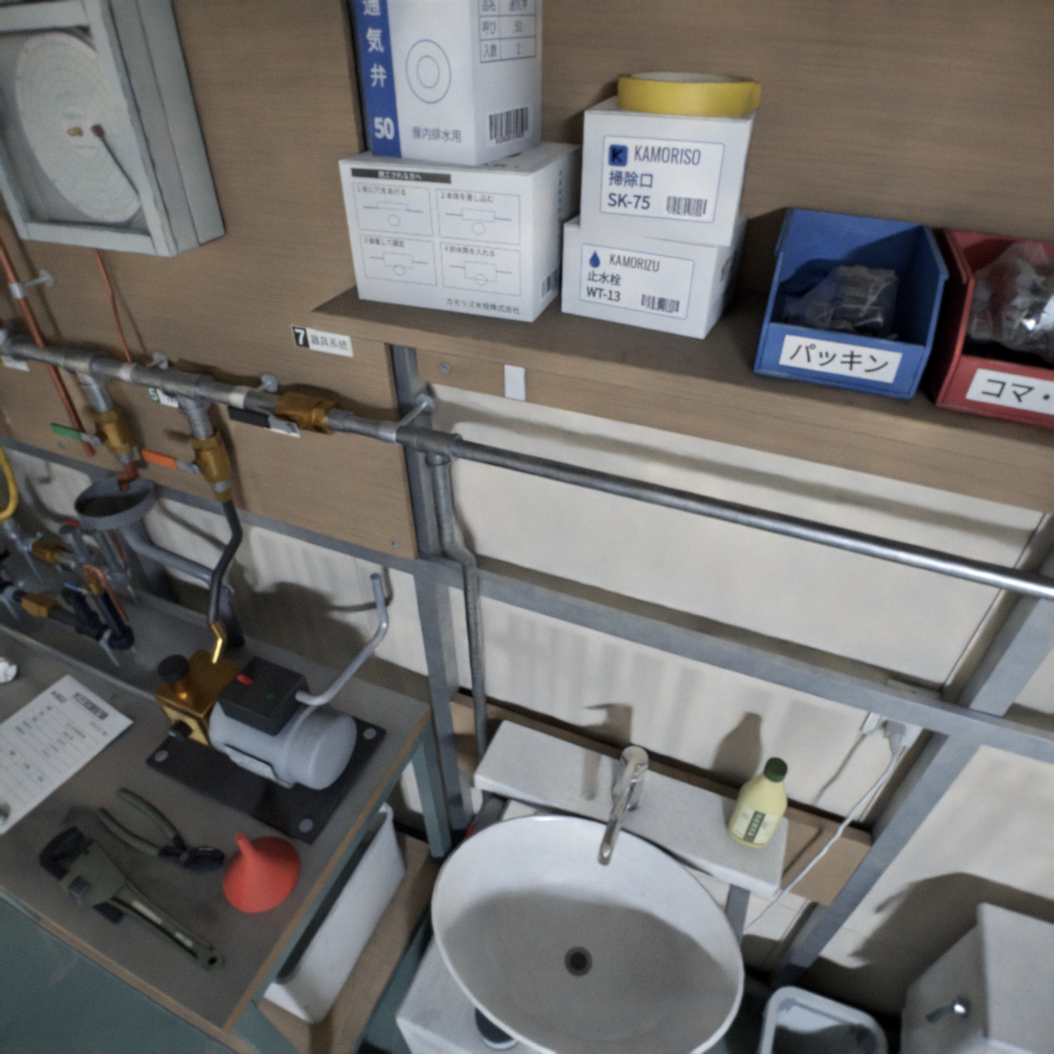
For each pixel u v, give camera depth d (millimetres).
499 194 486
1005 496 620
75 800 1049
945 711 792
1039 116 452
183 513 1308
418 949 1597
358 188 518
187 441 1039
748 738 1050
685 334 519
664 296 509
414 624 1218
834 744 984
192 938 880
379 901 1420
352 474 933
